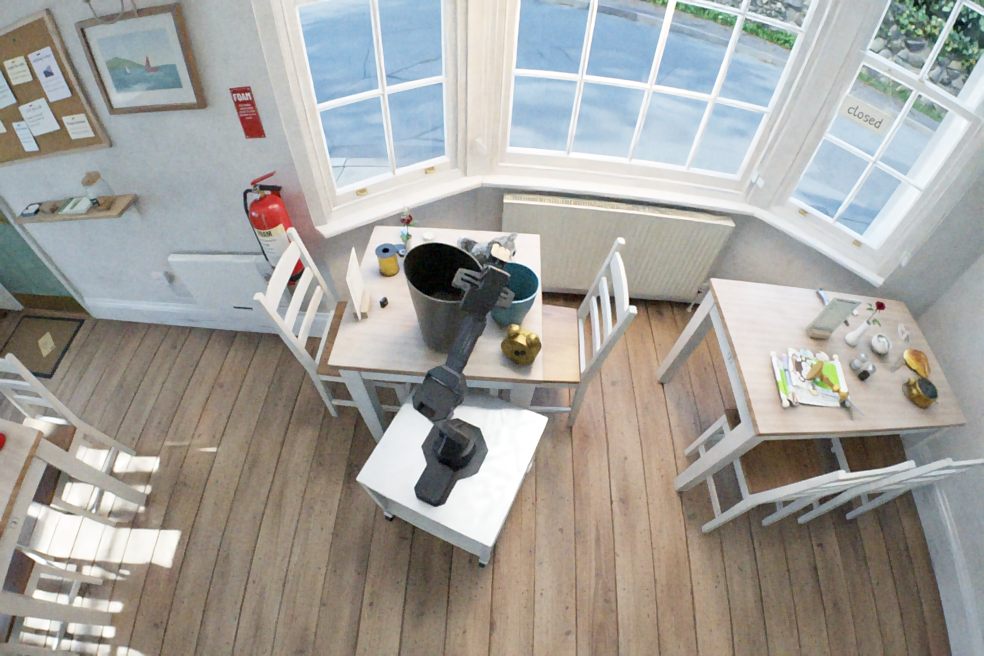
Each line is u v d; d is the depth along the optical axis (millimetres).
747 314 1524
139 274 1925
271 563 1539
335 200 1642
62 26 877
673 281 2276
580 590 1555
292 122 1287
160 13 901
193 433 1866
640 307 2511
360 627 1422
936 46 1014
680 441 1981
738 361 1388
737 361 1394
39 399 1273
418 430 1358
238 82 1144
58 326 2191
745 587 1536
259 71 1120
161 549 1499
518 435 1364
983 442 1368
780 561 1598
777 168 1734
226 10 952
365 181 1677
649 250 2109
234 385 2053
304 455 1855
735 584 1548
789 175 1728
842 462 1491
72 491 1577
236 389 2040
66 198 1482
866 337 1483
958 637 1180
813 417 1249
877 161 1427
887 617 1367
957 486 1475
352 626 1421
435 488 1191
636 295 2531
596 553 1651
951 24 920
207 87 1146
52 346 2088
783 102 1525
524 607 1509
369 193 1712
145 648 1222
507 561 1624
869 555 1571
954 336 1619
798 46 1324
